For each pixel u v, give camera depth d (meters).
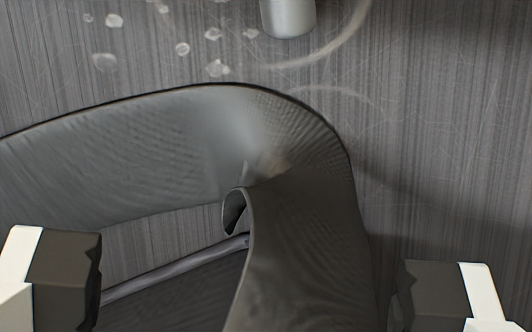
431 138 0.264
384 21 0.242
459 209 0.279
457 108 0.257
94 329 0.295
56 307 0.151
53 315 0.152
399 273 0.166
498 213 0.279
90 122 0.263
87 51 0.252
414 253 0.290
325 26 0.244
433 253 0.290
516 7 0.238
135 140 0.266
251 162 0.258
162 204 0.280
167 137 0.265
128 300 0.298
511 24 0.241
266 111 0.256
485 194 0.275
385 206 0.279
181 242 0.292
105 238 0.293
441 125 0.261
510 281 0.295
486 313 0.153
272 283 0.230
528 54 0.246
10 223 0.287
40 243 0.157
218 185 0.273
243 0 0.241
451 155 0.267
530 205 0.277
